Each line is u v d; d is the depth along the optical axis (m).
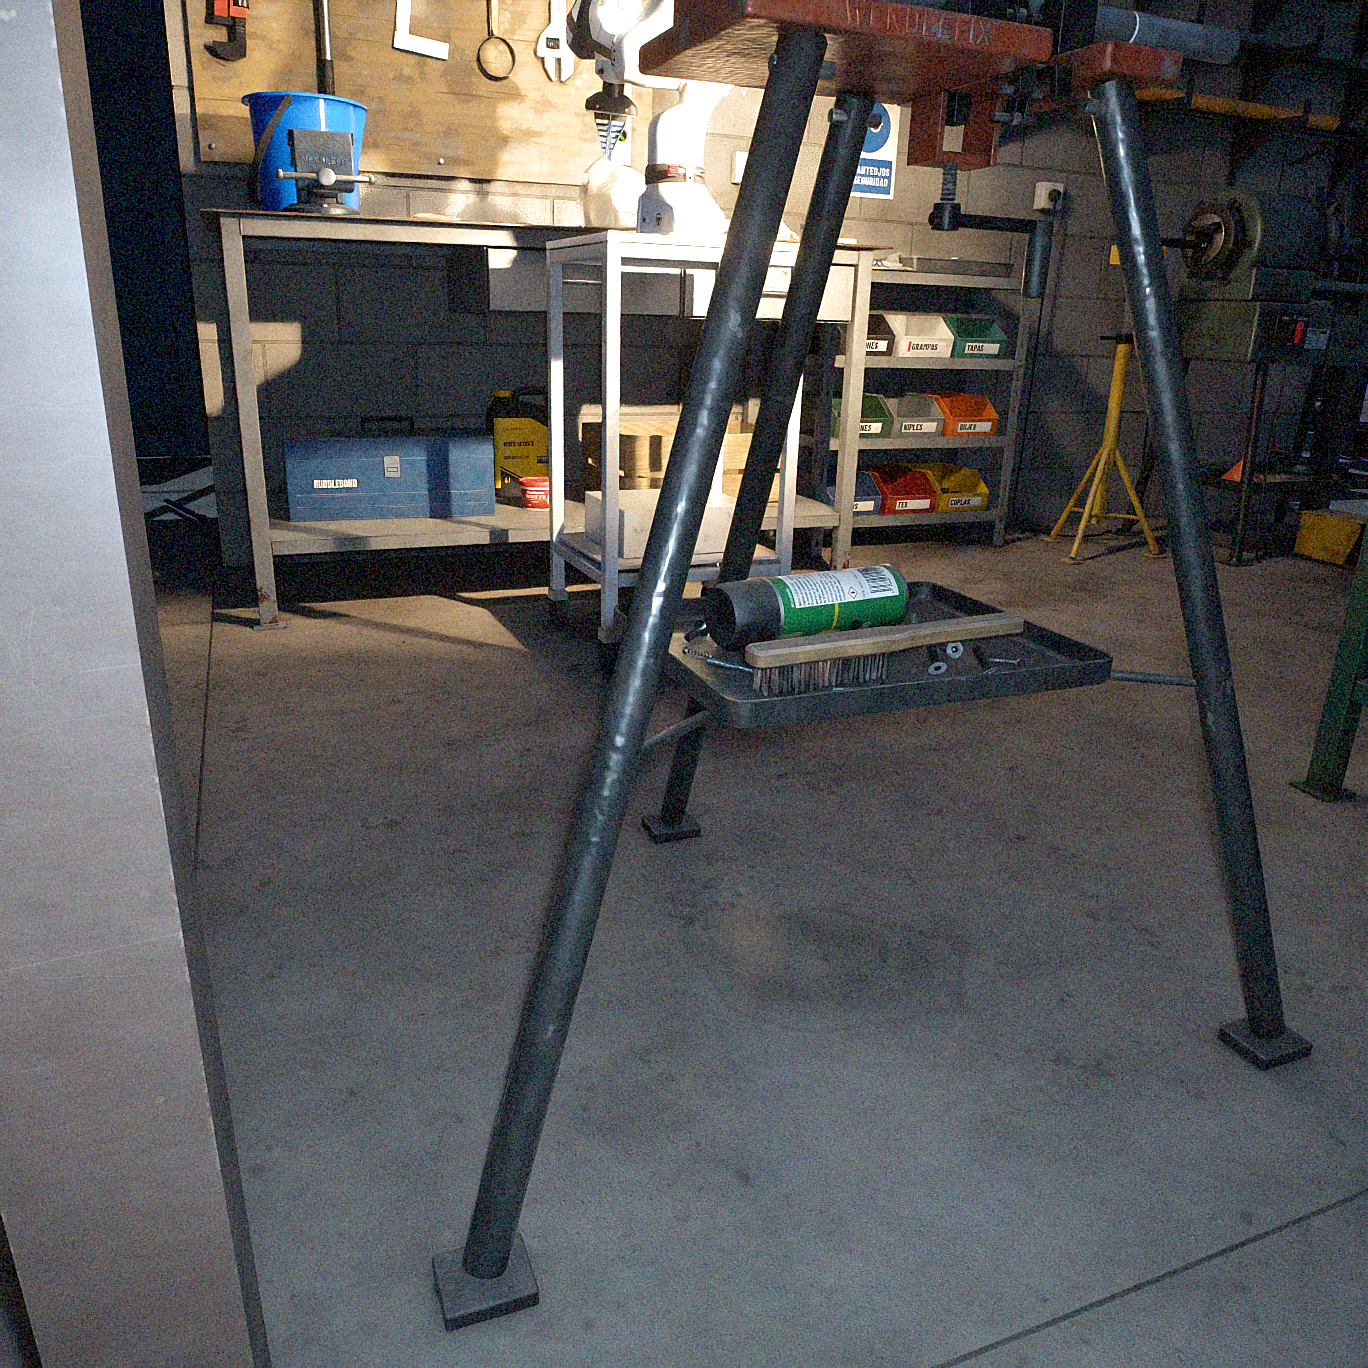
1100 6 0.857
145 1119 0.414
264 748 1.757
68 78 0.316
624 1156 0.928
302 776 1.657
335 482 2.561
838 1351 0.755
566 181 2.951
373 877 1.371
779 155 0.708
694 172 2.036
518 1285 0.781
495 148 2.855
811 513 2.869
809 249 0.969
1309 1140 0.964
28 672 0.348
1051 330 3.728
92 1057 0.398
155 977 0.397
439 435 2.623
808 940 1.262
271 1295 0.783
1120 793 1.684
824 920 1.305
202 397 4.919
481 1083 1.011
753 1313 0.783
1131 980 1.200
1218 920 1.327
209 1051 0.446
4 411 0.322
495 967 1.192
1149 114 3.463
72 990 0.387
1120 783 1.722
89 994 0.390
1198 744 1.893
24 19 0.293
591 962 1.207
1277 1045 1.069
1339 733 1.656
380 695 2.012
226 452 2.864
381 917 1.282
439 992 1.144
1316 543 3.443
